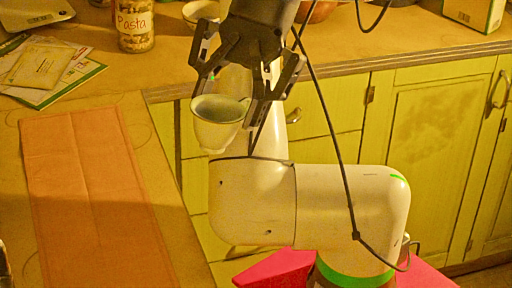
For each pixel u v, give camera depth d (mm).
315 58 1712
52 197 1321
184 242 1255
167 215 1303
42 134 1459
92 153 1418
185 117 1684
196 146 1740
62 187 1343
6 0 1848
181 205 1324
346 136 1864
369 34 1808
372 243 1221
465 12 1844
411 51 1755
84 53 1687
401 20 1871
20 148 1425
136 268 1203
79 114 1513
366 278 1271
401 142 1937
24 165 1387
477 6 1812
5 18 1776
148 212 1305
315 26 1825
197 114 908
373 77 1782
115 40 1742
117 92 1580
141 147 1443
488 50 1826
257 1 891
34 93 1560
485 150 2053
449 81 1872
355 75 1762
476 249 2307
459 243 2260
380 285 1295
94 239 1248
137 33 1665
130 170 1388
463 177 2098
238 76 1248
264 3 890
